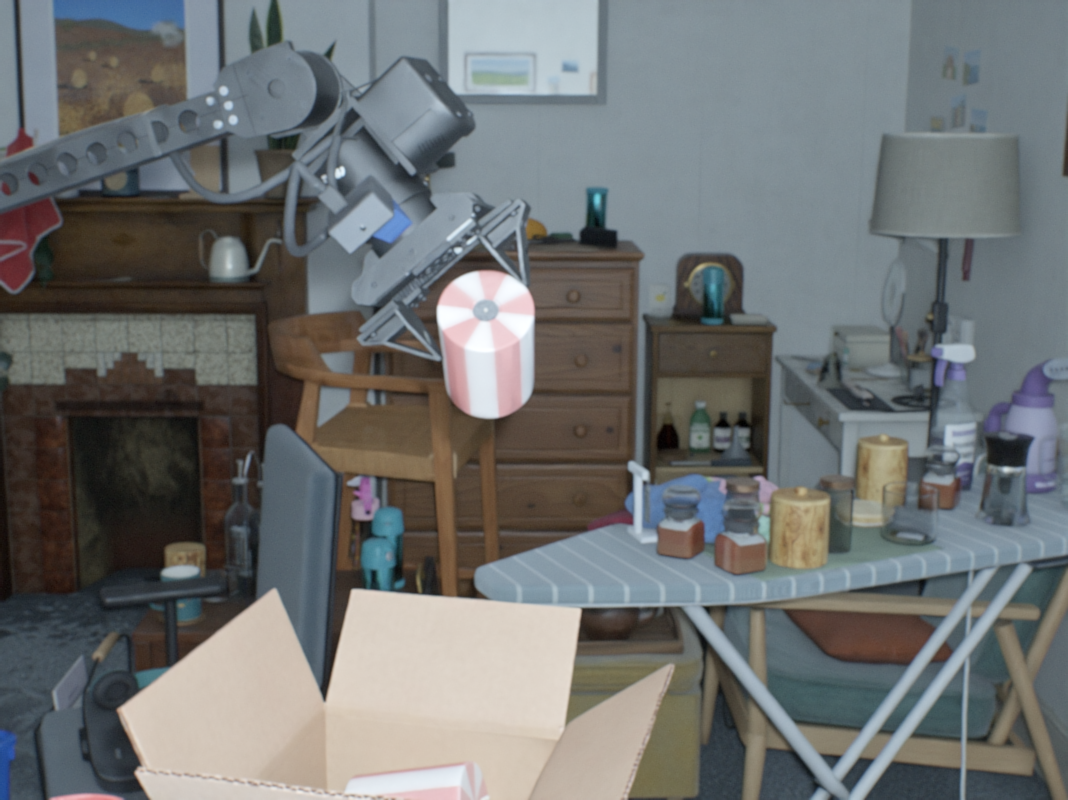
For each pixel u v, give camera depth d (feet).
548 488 14.519
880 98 15.310
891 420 12.685
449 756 3.866
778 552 6.824
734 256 15.124
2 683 12.941
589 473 14.495
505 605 3.994
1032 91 11.602
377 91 3.388
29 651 13.716
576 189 15.447
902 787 11.026
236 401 15.004
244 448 15.103
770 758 11.513
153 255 14.699
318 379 11.331
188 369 14.933
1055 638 11.079
